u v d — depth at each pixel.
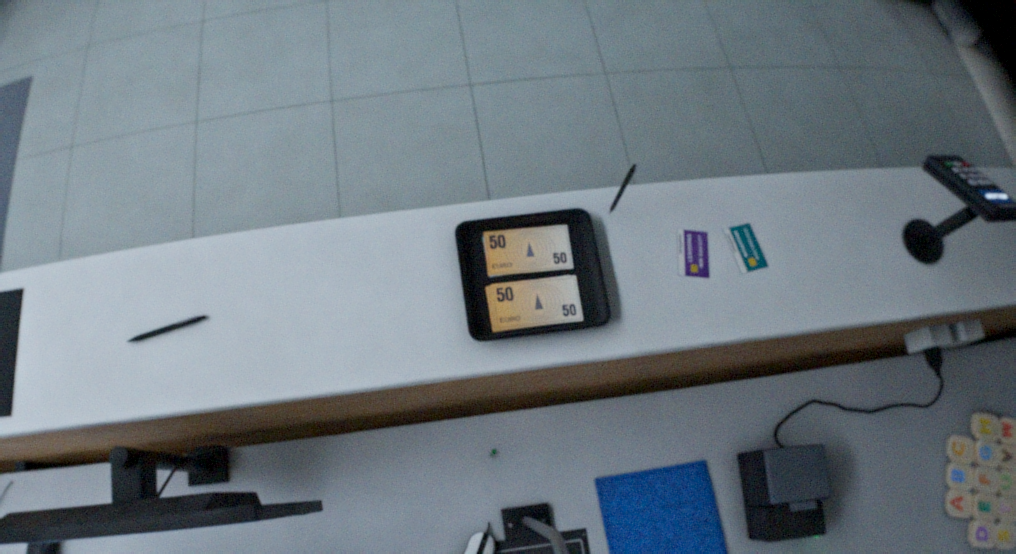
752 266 0.878
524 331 0.841
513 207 0.897
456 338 0.845
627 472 1.146
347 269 0.869
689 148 2.183
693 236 0.888
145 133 2.179
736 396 1.186
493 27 2.312
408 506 1.126
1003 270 0.889
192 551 1.098
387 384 0.829
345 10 2.331
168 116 2.198
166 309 0.851
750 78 2.276
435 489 1.134
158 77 2.247
